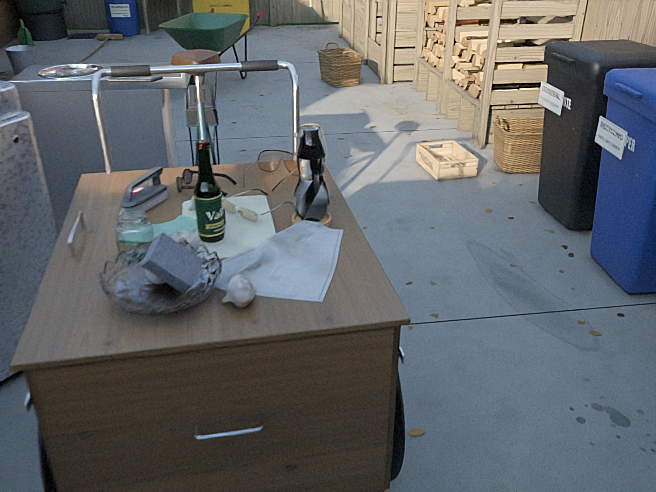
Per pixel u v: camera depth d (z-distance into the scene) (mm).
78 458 1182
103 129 1770
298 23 9008
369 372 1224
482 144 4342
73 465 1188
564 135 3126
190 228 1481
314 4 8704
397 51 5842
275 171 1823
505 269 2911
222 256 1372
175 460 1232
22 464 1892
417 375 2253
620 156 2471
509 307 2636
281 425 1244
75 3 8272
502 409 2101
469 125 4692
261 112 5120
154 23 8501
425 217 3397
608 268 2825
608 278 2842
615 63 2783
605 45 3013
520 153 3875
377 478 1371
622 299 2691
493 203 3558
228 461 1261
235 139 4527
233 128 4750
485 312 2603
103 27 8690
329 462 1319
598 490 1810
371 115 5050
